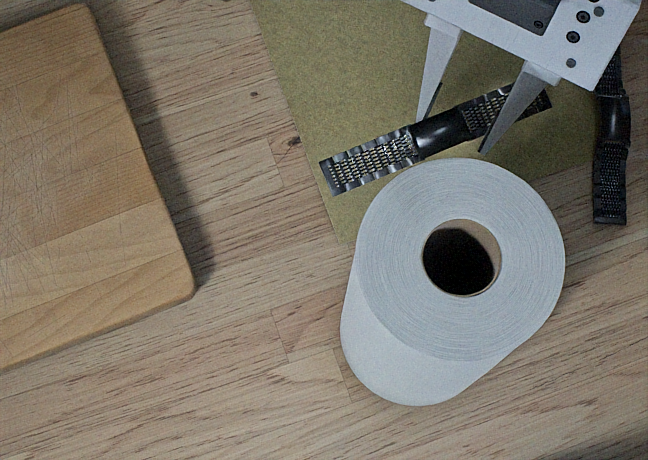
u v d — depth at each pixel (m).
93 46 0.835
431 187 0.593
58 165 0.810
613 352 0.804
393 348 0.601
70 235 0.796
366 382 0.776
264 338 0.802
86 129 0.817
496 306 0.578
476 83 0.854
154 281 0.789
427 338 0.572
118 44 0.859
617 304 0.814
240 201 0.828
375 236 0.585
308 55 0.857
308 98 0.847
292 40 0.860
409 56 0.858
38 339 0.776
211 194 0.829
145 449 0.780
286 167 0.836
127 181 0.807
